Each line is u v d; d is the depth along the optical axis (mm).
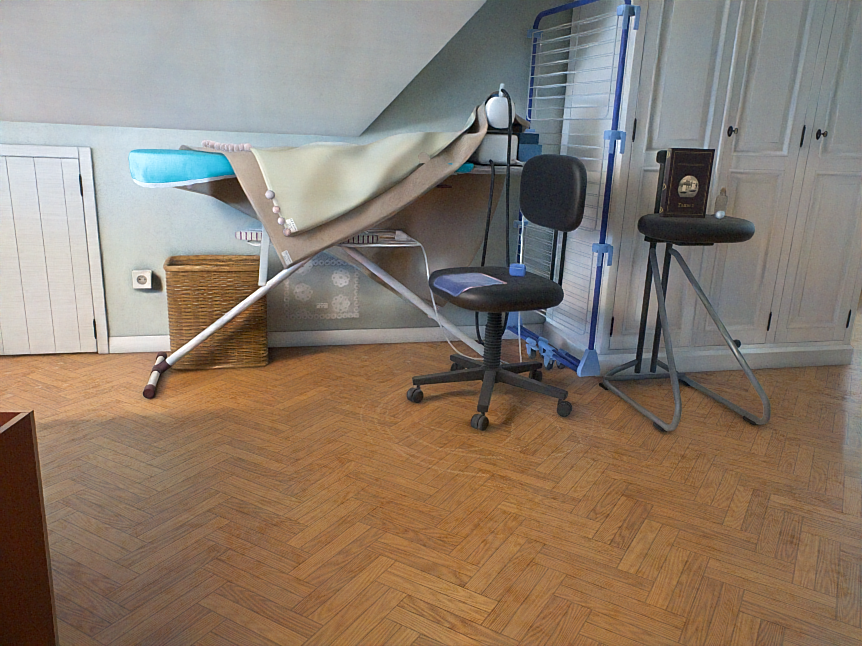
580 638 1402
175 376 2741
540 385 2508
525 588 1546
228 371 2818
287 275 2741
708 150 2403
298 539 1694
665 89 2680
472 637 1391
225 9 2400
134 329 2986
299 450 2157
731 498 1977
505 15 3017
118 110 2699
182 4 2363
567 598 1520
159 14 2382
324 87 2745
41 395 2507
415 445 2222
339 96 2794
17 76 2512
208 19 2423
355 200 2485
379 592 1513
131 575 1541
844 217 3037
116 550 1628
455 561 1632
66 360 2874
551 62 2853
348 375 2827
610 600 1520
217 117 2797
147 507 1811
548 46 3097
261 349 2874
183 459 2072
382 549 1667
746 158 2843
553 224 2488
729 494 1999
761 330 3089
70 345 2931
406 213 3025
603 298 2874
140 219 2876
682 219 2405
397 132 3035
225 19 2432
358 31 2550
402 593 1513
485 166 2659
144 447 2139
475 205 3010
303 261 2740
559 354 2941
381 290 3207
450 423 2400
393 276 3098
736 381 2946
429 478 2015
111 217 2847
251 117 2821
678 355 3006
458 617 1446
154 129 2800
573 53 3070
